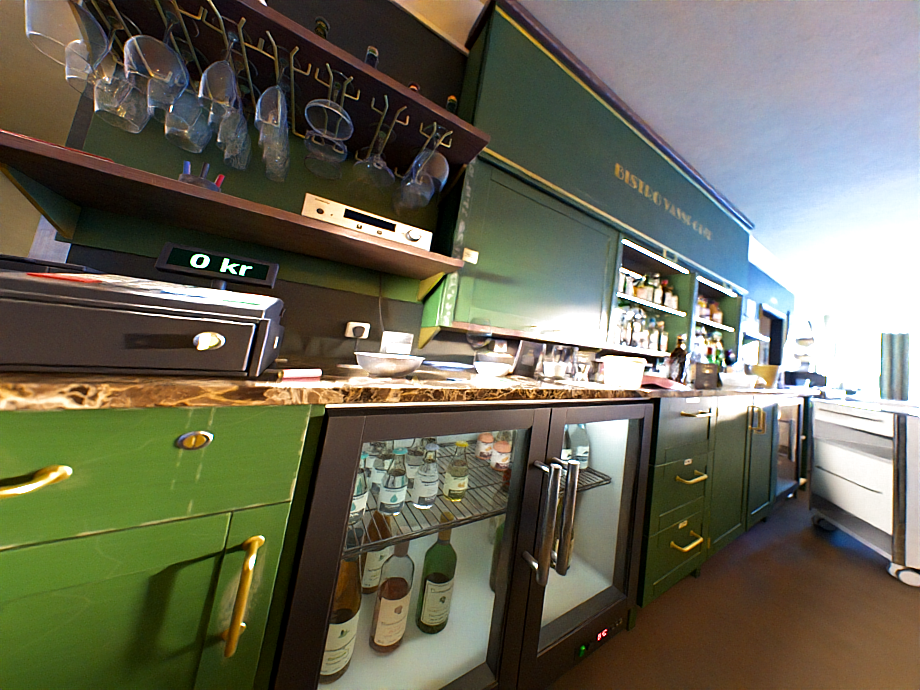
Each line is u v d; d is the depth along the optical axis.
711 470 1.039
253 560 0.312
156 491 0.294
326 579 0.382
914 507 1.102
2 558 0.245
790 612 0.906
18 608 0.252
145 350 0.310
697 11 1.049
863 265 3.126
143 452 0.290
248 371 0.368
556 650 0.617
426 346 1.088
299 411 0.361
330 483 0.385
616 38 1.160
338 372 0.525
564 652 0.630
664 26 1.104
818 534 1.385
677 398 0.900
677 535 0.899
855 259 2.995
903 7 0.987
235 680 0.327
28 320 0.270
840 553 1.246
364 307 0.969
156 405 0.280
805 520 1.513
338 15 0.928
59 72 1.564
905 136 1.489
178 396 0.289
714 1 1.017
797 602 0.950
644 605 0.795
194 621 0.312
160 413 0.296
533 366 0.817
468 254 0.964
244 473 0.332
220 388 0.306
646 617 0.841
